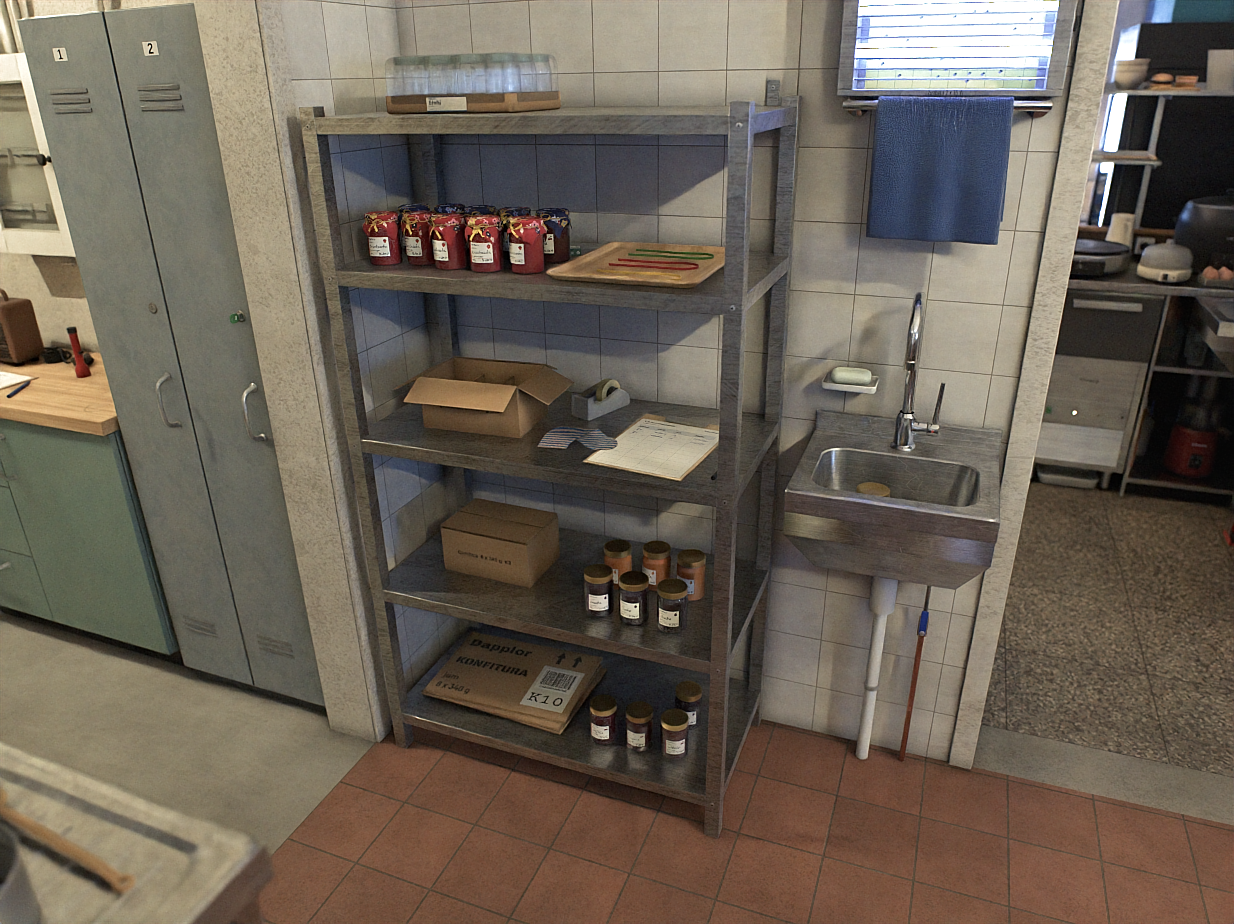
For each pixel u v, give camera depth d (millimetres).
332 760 2295
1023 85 1600
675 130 1442
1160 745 2282
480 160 2075
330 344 1947
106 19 1784
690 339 2057
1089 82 1562
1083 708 2426
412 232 1809
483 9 1929
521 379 2078
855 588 2153
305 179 1799
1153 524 3406
